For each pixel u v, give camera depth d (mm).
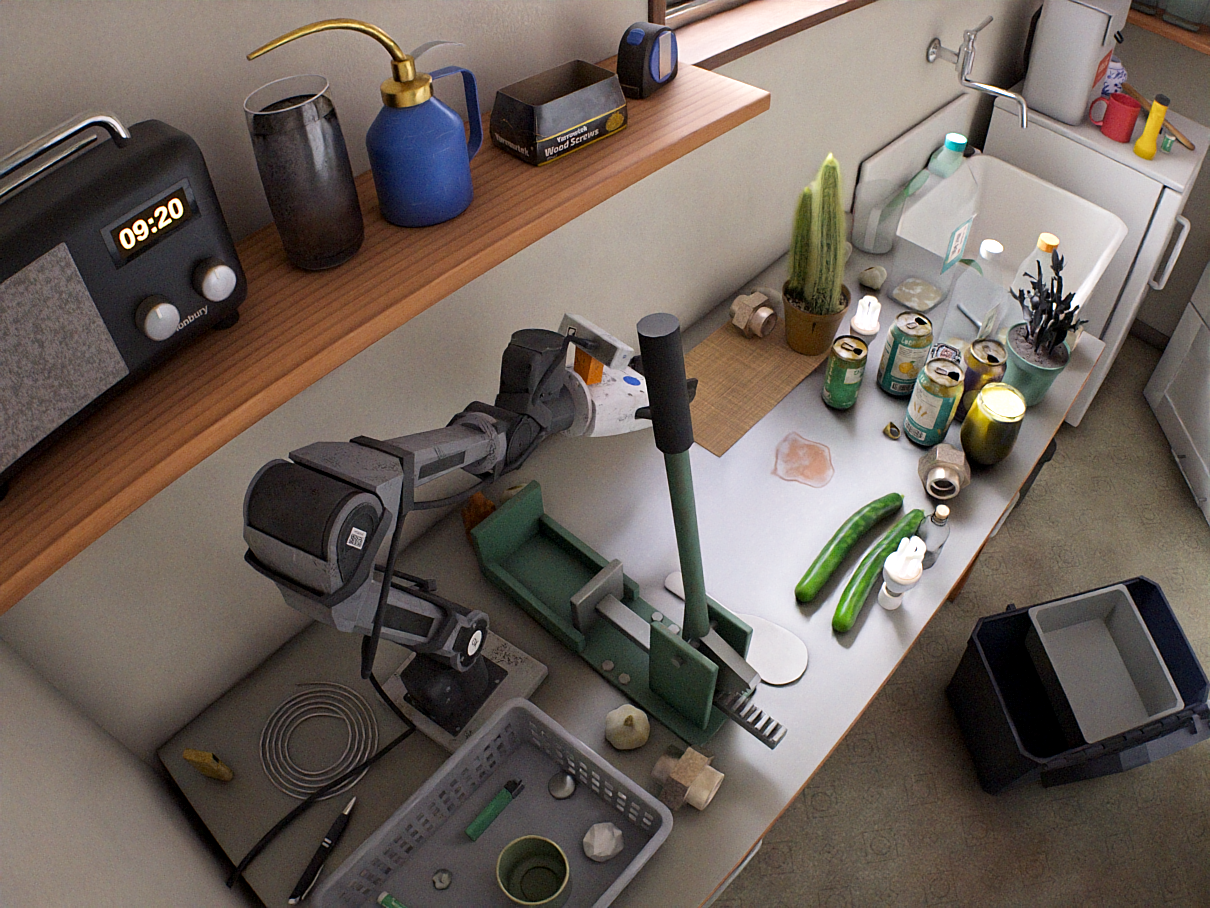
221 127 574
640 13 853
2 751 441
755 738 870
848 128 1381
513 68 768
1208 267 1923
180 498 730
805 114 1243
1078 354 1263
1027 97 1734
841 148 1400
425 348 892
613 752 864
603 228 1018
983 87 1443
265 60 570
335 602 554
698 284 1270
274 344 549
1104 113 1673
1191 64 1849
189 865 681
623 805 794
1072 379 1224
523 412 801
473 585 1006
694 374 1236
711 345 1277
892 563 917
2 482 449
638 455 1137
